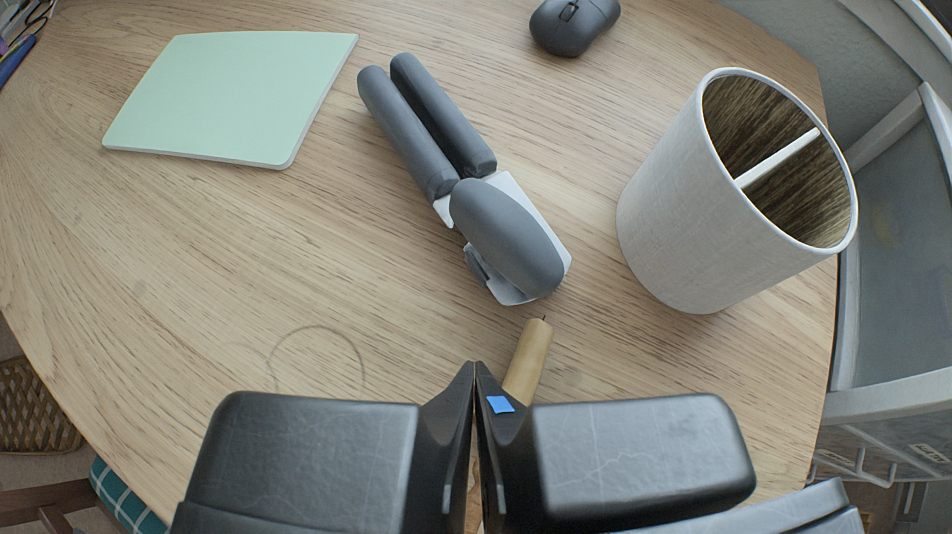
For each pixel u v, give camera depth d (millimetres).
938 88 253
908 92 303
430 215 241
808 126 174
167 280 212
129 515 350
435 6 313
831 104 409
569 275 236
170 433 182
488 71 287
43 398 750
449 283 228
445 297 225
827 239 162
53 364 180
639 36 324
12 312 185
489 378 115
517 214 179
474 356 216
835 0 288
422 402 205
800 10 331
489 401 92
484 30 305
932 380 179
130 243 218
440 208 225
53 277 201
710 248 172
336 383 204
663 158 187
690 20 349
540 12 281
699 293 205
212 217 229
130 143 238
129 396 185
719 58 330
